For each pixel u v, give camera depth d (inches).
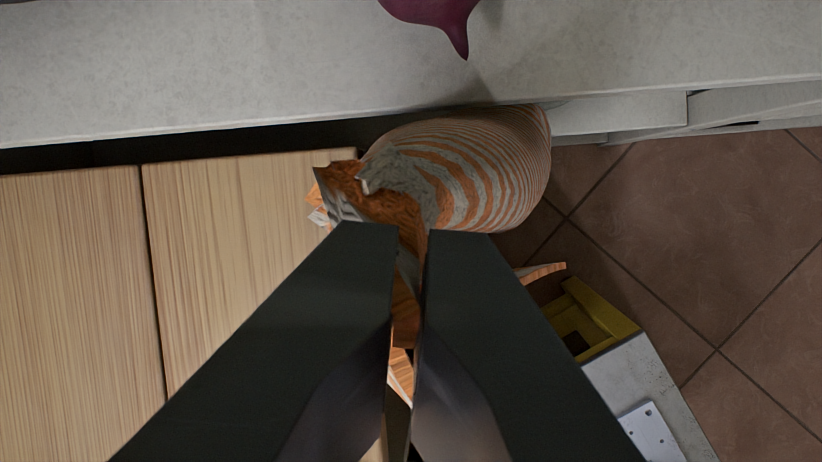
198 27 14.13
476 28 13.73
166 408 2.44
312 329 2.86
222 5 14.05
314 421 2.69
